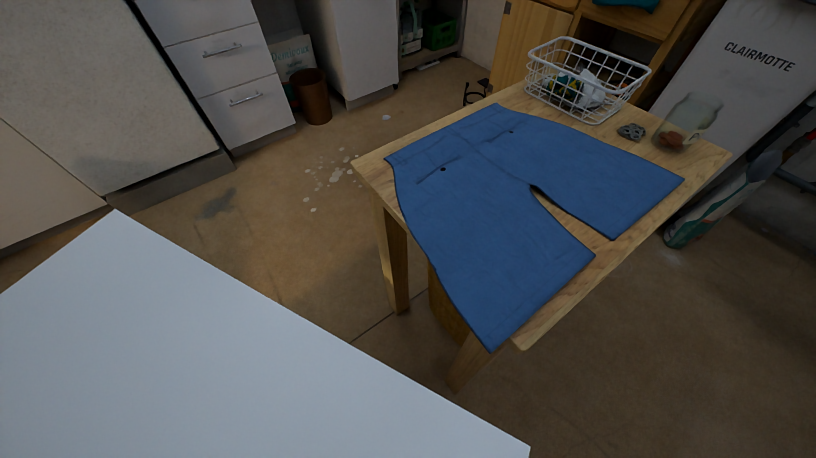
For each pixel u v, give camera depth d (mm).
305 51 1753
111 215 359
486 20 2036
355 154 1699
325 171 1622
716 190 1119
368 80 1809
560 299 401
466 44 2281
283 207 1477
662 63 1083
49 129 1072
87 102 1087
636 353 1044
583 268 428
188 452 220
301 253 1318
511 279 415
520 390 986
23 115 1009
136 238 338
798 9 720
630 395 969
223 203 1500
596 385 989
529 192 499
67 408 238
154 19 1092
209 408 237
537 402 964
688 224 1182
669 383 986
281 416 233
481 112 647
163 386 247
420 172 544
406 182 531
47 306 291
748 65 836
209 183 1588
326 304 1177
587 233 463
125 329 276
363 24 1566
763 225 1353
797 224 1272
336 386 245
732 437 894
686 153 567
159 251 327
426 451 218
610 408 949
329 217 1434
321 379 248
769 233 1327
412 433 225
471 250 443
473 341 555
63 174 1228
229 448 222
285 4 1744
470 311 391
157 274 310
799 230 1275
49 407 239
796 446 875
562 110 651
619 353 1046
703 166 545
